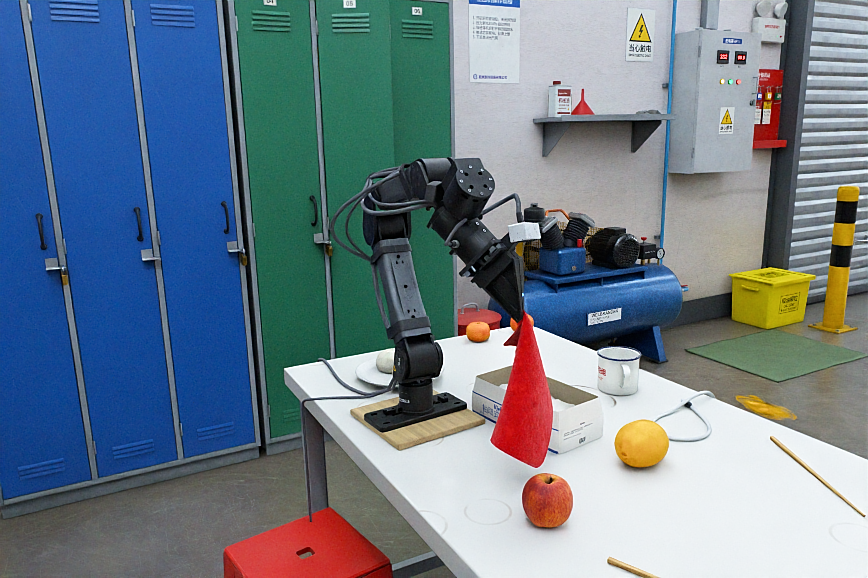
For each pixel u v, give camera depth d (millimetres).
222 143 2401
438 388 1426
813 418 2964
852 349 3854
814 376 3456
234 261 2501
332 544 1378
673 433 1192
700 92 3816
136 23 2203
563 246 3430
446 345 1712
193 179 2378
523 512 956
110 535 2208
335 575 1281
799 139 4420
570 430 1127
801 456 1099
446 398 1295
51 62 2114
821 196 4706
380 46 2507
